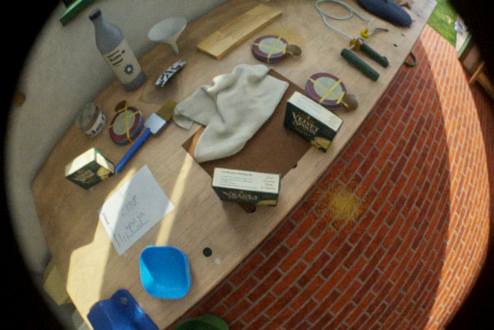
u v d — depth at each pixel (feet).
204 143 1.576
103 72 1.810
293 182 1.489
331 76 1.712
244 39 1.999
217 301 3.692
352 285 3.645
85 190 1.536
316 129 1.386
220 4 2.332
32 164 1.538
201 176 1.535
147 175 1.554
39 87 1.223
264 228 1.391
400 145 4.635
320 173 1.506
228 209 1.446
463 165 4.311
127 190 1.519
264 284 3.790
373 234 3.978
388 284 3.550
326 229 4.099
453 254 3.513
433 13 7.481
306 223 4.167
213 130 1.593
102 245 1.368
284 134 1.614
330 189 4.377
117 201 1.490
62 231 1.403
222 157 1.550
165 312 1.195
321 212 4.224
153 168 1.574
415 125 4.815
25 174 1.481
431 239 3.762
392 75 1.810
